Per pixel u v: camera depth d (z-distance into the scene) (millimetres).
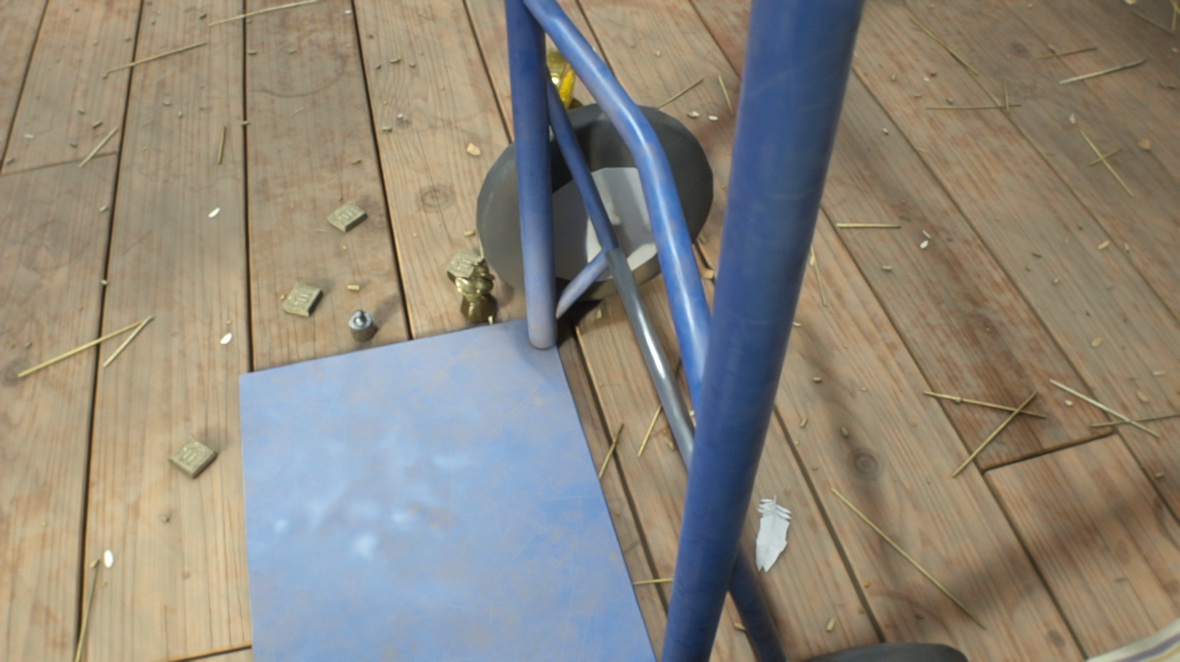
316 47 1141
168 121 1046
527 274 755
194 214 944
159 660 643
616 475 751
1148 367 824
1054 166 1008
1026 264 908
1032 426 782
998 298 878
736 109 1061
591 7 1200
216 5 1211
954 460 759
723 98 1074
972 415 790
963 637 660
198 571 689
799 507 732
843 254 913
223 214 944
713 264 902
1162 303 883
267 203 955
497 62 1119
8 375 807
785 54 212
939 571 695
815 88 217
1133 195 979
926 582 689
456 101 1068
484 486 733
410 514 716
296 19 1184
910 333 849
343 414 776
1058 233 938
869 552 706
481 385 796
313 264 899
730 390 304
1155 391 806
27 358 820
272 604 667
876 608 676
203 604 672
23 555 692
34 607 664
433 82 1092
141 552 698
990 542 710
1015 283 894
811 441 772
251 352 843
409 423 771
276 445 756
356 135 1027
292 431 765
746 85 227
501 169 737
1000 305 873
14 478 737
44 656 640
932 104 1076
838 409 793
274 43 1148
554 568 688
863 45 1154
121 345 831
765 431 330
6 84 1102
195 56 1132
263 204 954
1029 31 1189
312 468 742
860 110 1066
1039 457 761
